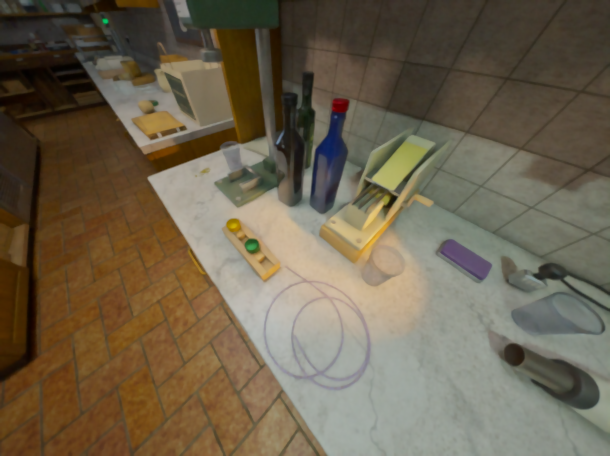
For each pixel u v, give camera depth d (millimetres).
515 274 368
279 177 457
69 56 2973
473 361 290
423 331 317
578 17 249
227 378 921
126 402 847
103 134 2747
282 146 382
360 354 293
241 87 621
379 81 476
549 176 350
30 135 2455
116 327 1053
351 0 426
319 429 237
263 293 354
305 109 499
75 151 2390
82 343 994
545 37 276
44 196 1788
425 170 358
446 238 456
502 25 299
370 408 252
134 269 1298
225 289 357
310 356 290
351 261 401
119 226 1556
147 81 1413
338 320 326
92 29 2313
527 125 337
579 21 250
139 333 1038
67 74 3406
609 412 212
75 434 771
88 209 1682
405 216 503
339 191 568
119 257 1358
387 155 420
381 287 368
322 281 373
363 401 256
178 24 1044
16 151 1796
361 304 345
